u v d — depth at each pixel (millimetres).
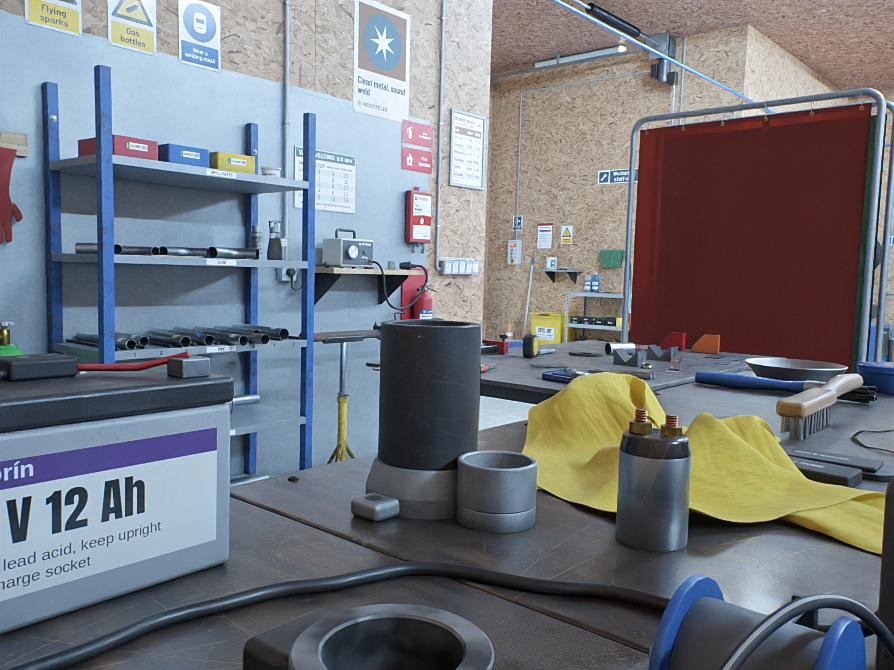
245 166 3065
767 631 209
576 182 9395
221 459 404
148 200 3211
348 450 3647
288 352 3813
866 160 2682
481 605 369
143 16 3142
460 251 4764
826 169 2763
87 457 350
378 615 246
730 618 228
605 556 438
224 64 3435
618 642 341
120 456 362
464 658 220
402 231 4363
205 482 397
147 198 3207
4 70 2779
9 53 2788
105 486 358
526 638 338
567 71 9417
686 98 8446
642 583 402
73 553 349
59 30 2906
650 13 7719
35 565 337
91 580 357
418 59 4362
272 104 3640
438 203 4548
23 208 2855
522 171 9916
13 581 331
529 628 347
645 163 3215
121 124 3105
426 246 4524
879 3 7373
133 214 3167
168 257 2803
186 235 3352
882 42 8555
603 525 492
